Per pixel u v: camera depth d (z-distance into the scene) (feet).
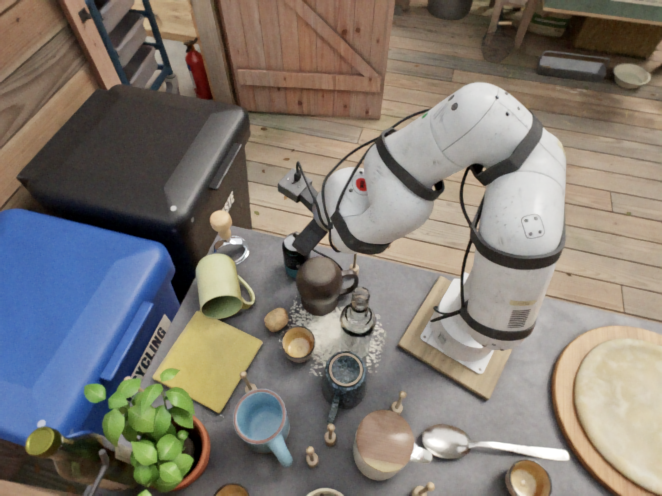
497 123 1.436
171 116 4.167
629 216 7.101
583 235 6.893
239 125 4.211
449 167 1.601
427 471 2.395
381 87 7.858
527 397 2.615
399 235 1.850
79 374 2.798
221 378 2.659
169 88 8.432
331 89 7.932
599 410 2.503
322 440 2.490
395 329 2.869
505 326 1.722
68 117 4.625
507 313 1.643
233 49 7.535
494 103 1.434
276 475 2.391
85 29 4.462
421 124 1.603
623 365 2.649
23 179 3.869
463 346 2.526
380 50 7.275
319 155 7.989
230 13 7.015
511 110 1.448
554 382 2.613
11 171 4.114
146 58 7.637
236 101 8.575
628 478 2.302
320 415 2.567
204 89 8.639
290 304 2.980
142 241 3.398
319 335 2.848
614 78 9.081
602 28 9.248
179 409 2.013
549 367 2.717
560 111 8.591
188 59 8.146
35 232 3.415
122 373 3.302
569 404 2.533
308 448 2.135
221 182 3.855
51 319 2.979
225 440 2.494
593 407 2.511
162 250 3.388
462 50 9.809
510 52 9.375
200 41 7.601
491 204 1.474
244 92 8.251
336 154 7.968
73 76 4.580
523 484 2.321
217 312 2.902
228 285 2.763
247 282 3.080
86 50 4.568
